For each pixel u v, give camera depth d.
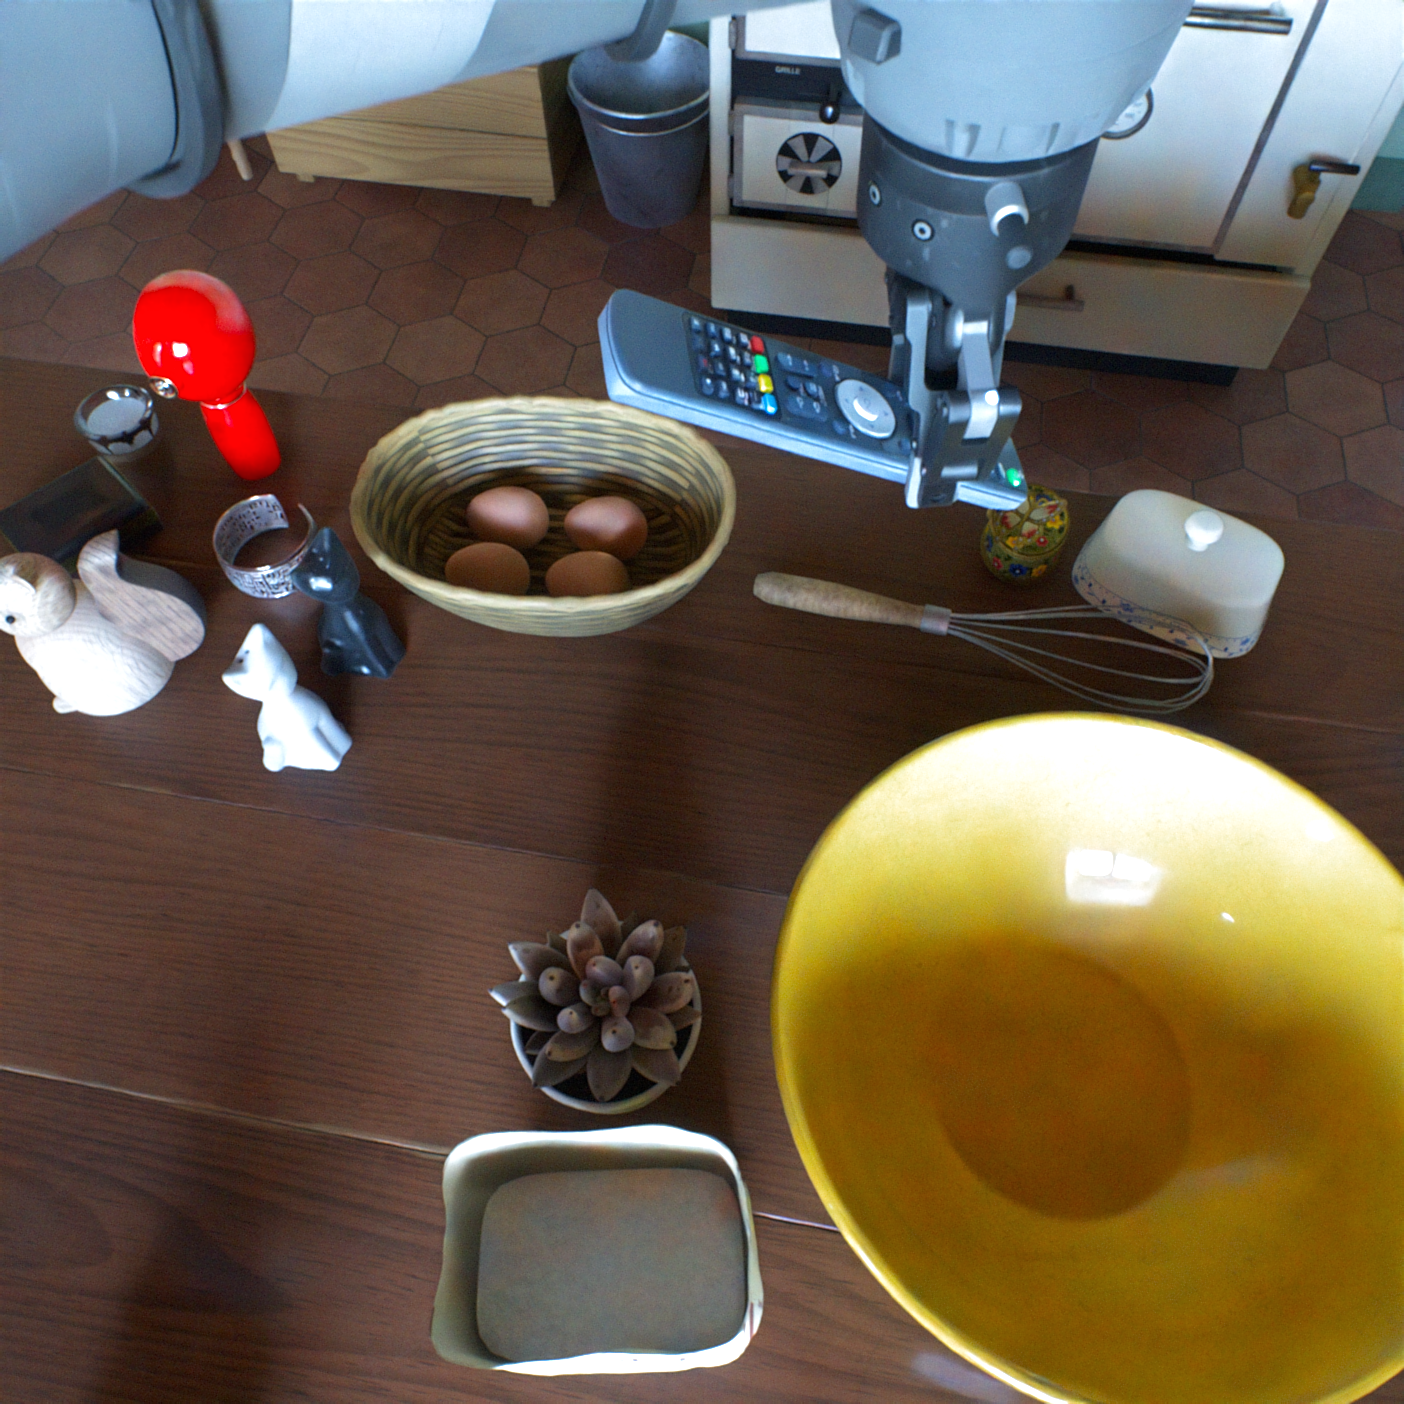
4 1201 0.575
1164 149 1.524
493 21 0.178
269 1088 0.602
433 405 1.914
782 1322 0.543
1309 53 1.406
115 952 0.641
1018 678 0.729
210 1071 0.607
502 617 0.696
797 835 0.673
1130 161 1.546
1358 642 0.739
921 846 0.583
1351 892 0.533
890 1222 0.480
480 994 0.626
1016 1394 0.527
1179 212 1.595
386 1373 0.534
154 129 0.157
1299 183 1.508
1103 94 0.307
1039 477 1.818
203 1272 0.557
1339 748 0.699
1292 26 1.370
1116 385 1.921
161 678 0.725
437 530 0.780
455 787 0.692
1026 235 0.334
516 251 2.116
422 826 0.679
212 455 0.834
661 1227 0.478
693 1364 0.446
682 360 0.433
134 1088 0.603
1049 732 0.566
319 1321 0.546
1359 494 1.793
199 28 0.140
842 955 0.556
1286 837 0.551
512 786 0.692
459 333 2.004
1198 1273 0.511
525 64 0.203
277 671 0.620
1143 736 0.562
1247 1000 0.577
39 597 0.648
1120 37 0.290
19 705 0.725
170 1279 0.556
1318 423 1.872
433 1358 0.537
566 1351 0.454
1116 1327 0.486
